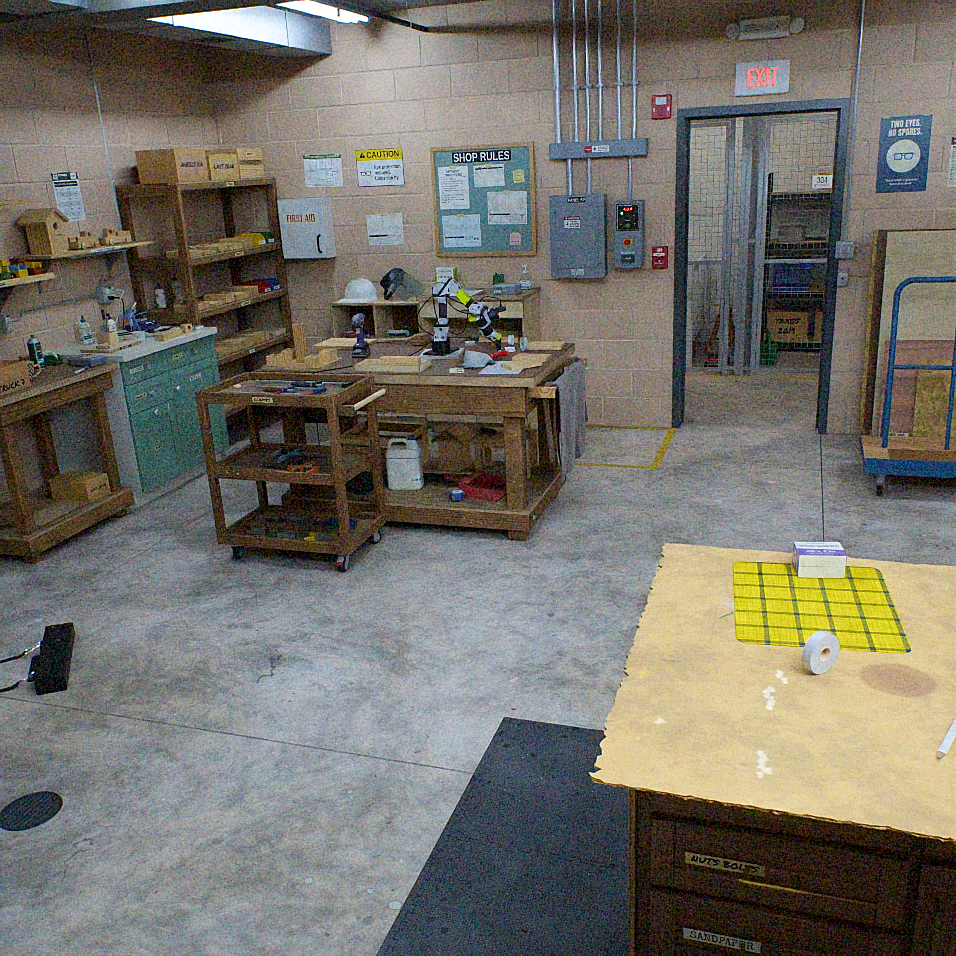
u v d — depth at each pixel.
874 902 1.587
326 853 2.660
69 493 5.194
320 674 3.605
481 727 3.214
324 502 5.023
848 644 1.779
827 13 5.492
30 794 2.980
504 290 6.253
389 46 6.343
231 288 6.742
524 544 4.723
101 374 5.118
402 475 5.058
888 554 4.393
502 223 6.481
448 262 6.708
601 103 5.991
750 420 6.666
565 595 4.151
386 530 4.998
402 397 4.674
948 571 2.062
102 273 5.890
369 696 3.438
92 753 3.182
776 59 5.616
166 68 6.356
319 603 4.196
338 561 4.453
